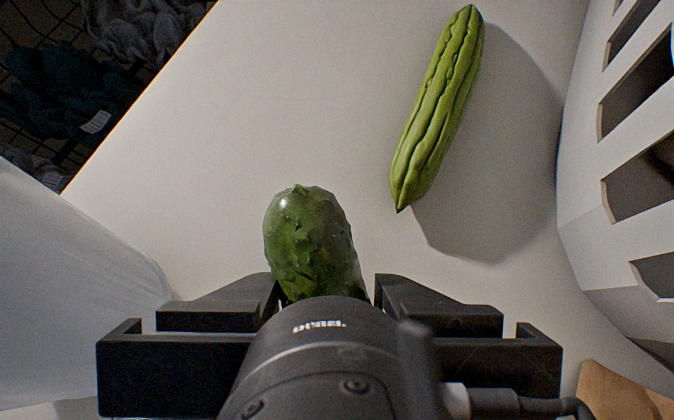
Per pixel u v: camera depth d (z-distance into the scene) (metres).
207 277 0.256
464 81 0.276
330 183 0.283
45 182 0.678
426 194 0.286
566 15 0.352
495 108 0.314
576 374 0.253
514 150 0.303
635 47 0.217
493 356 0.130
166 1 0.799
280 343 0.099
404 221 0.278
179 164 0.280
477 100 0.315
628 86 0.325
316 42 0.322
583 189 0.251
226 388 0.131
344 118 0.301
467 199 0.287
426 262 0.270
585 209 0.245
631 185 0.296
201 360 0.130
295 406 0.068
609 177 0.296
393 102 0.309
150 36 0.798
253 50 0.315
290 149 0.290
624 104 0.319
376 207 0.280
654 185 0.297
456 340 0.133
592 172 0.241
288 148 0.290
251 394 0.079
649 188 0.296
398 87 0.314
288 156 0.288
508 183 0.294
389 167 0.291
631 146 0.203
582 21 0.351
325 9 0.334
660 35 0.195
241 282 0.202
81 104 0.682
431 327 0.141
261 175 0.282
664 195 0.295
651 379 0.256
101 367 0.129
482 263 0.272
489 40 0.336
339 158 0.290
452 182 0.291
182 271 0.256
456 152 0.299
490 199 0.288
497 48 0.334
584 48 0.317
